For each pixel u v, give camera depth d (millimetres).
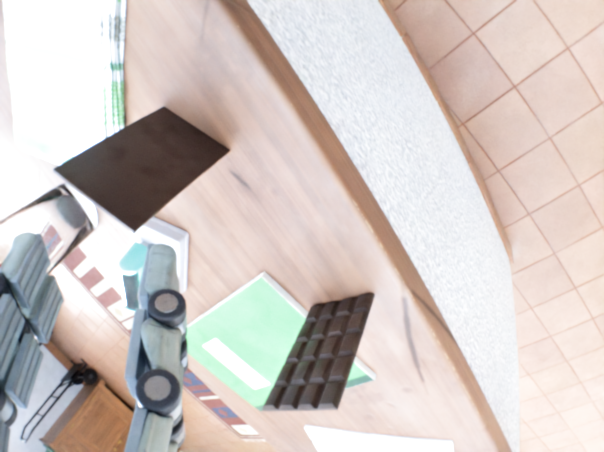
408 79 850
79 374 3509
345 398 457
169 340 133
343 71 523
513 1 887
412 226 535
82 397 3569
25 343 140
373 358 395
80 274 2543
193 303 452
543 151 1088
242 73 268
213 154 296
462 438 429
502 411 663
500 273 1015
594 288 1266
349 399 455
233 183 328
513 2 888
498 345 763
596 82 909
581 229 1171
